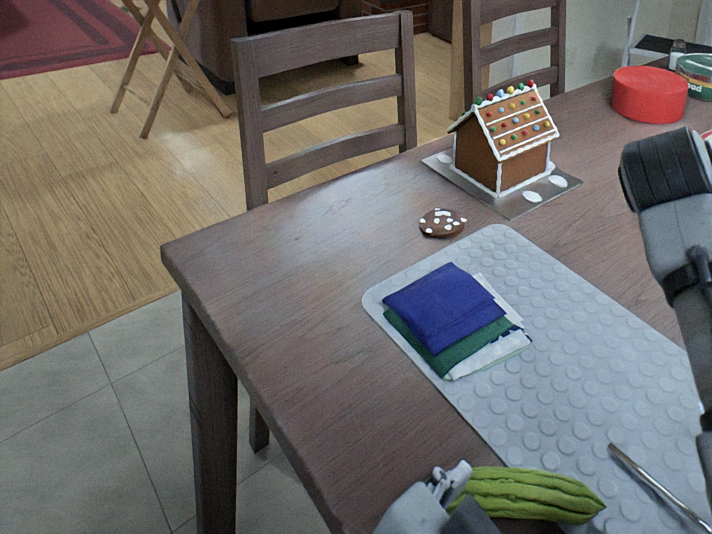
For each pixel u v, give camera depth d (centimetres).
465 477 59.2
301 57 137.5
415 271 96.1
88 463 154.6
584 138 139.4
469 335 83.7
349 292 91.9
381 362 81.0
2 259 216.7
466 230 106.3
